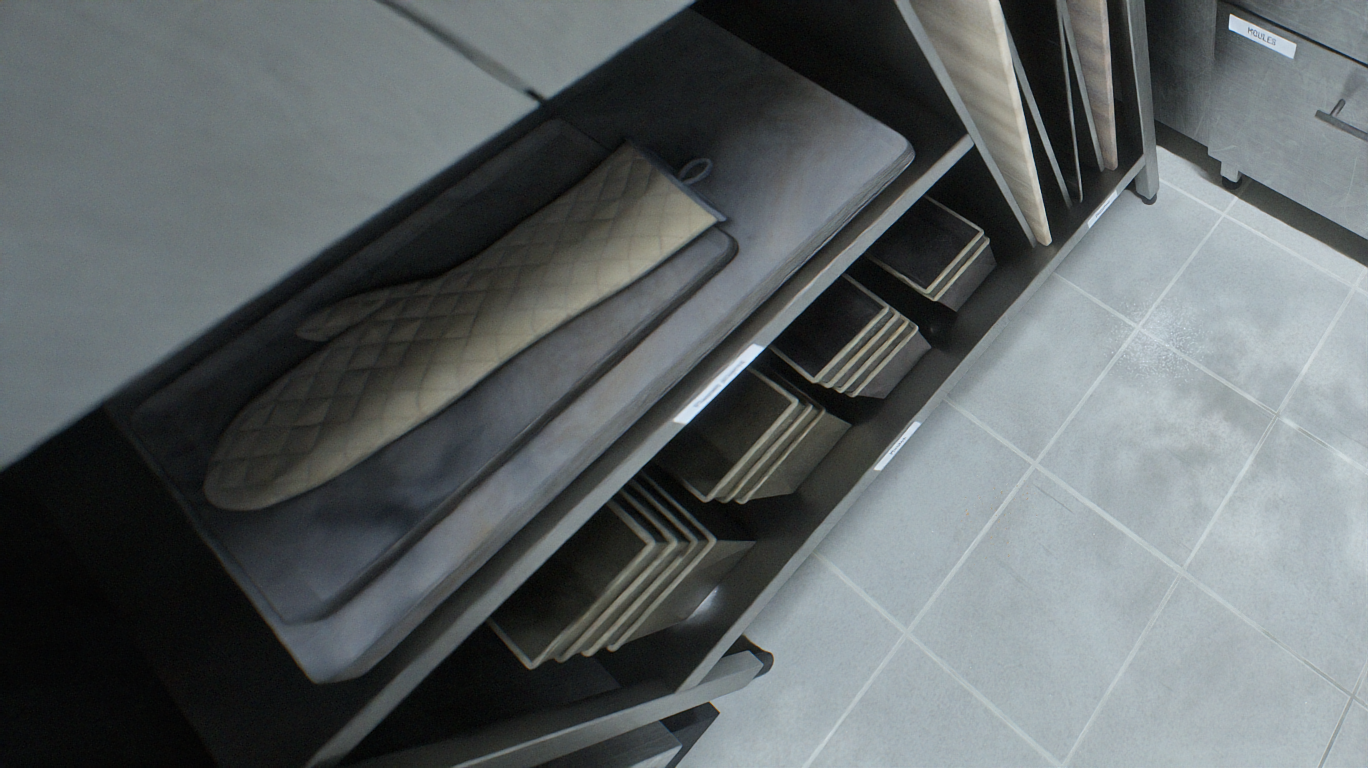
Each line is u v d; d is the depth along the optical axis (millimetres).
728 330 492
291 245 234
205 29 194
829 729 745
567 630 501
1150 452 892
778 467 641
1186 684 767
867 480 725
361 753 466
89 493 447
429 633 409
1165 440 899
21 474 489
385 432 422
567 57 275
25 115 177
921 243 816
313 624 395
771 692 761
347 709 390
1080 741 742
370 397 425
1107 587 814
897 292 816
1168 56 849
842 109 583
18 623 409
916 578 818
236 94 205
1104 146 860
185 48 193
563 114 583
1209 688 765
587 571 597
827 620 796
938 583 815
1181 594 811
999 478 875
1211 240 1048
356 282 494
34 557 446
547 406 449
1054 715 752
